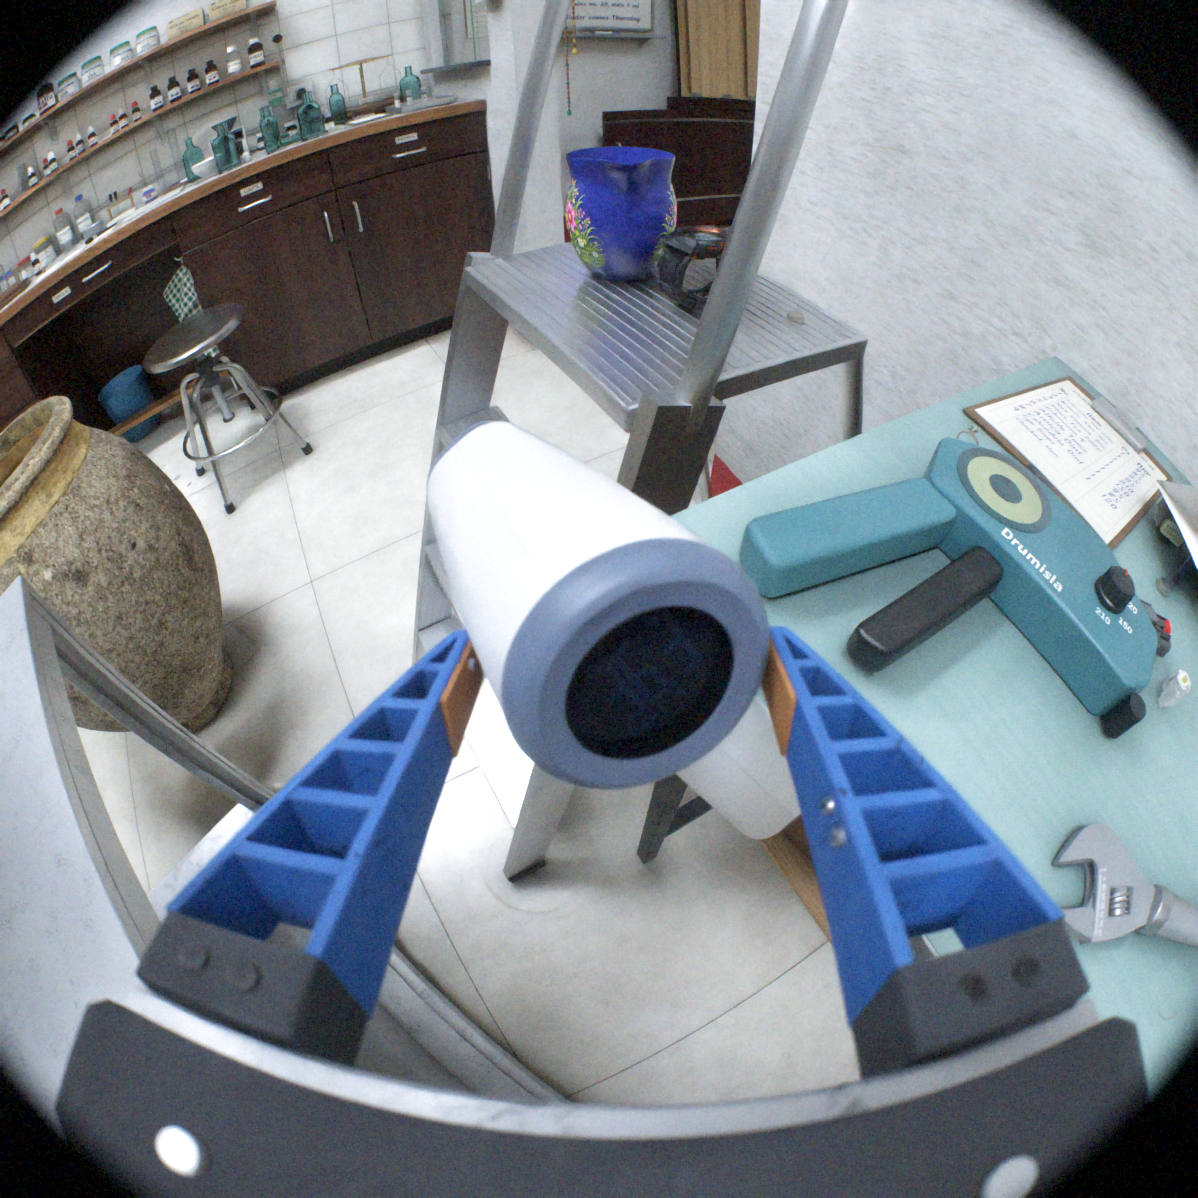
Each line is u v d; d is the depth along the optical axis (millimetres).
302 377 1767
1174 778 192
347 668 1148
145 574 715
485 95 1241
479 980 800
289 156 1107
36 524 544
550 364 1765
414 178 1378
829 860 77
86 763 321
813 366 420
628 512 108
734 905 865
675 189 2275
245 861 68
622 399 367
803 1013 740
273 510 1433
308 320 1559
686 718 125
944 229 499
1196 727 206
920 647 255
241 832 71
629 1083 690
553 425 1576
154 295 1539
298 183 1201
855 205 593
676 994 781
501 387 1698
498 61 1079
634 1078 695
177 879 733
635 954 825
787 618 267
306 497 1454
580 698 115
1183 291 256
